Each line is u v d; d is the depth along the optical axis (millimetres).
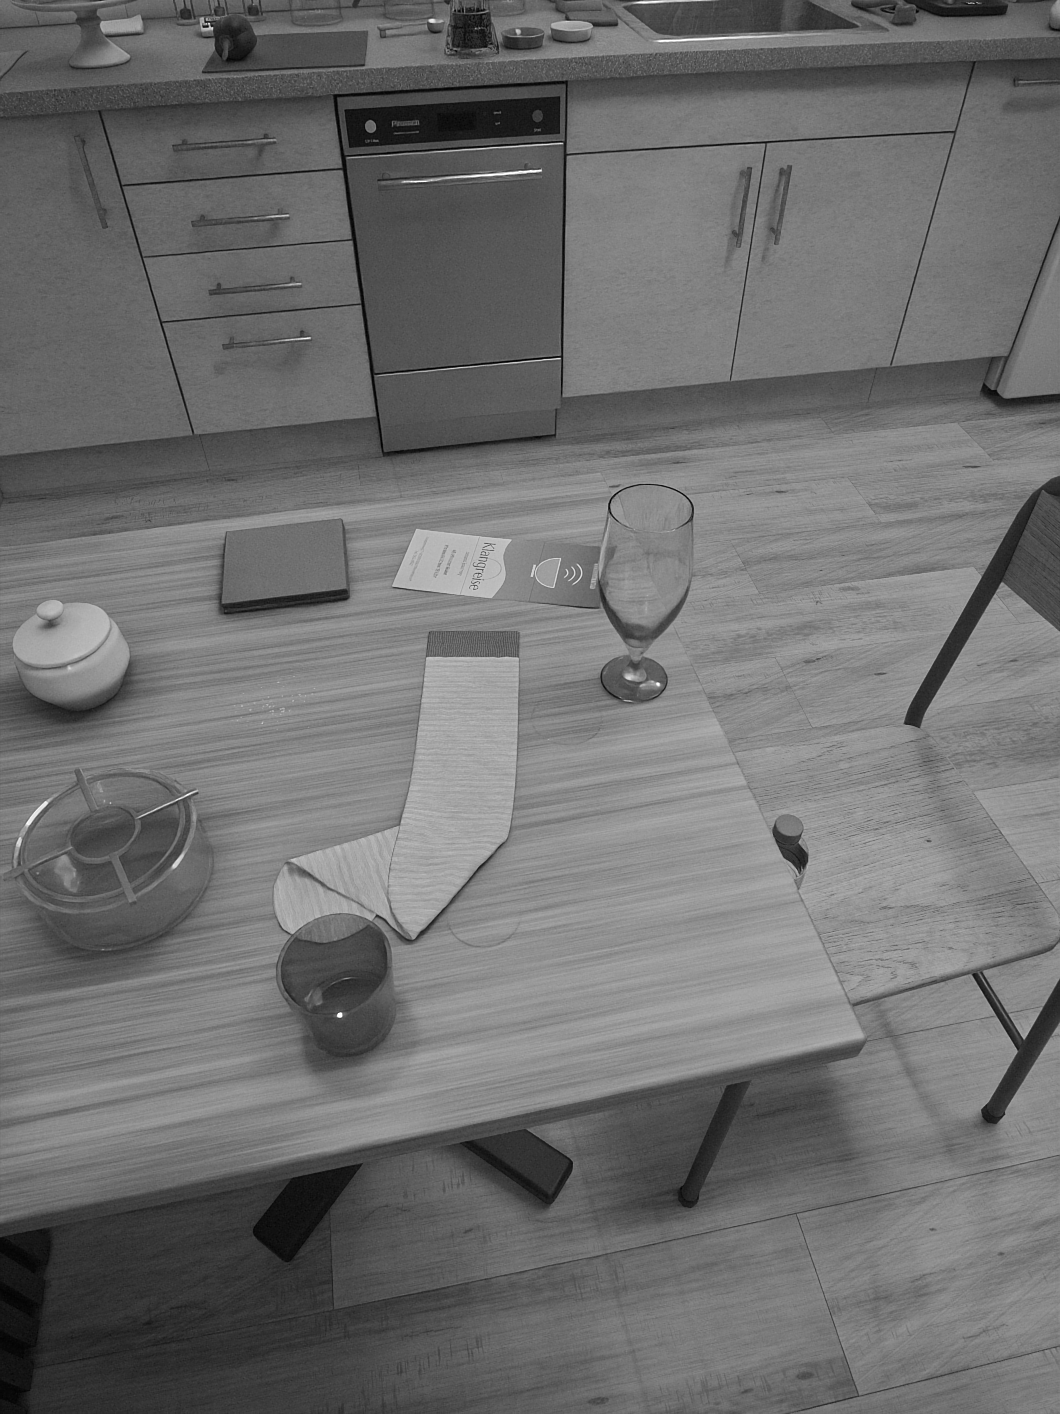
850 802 1110
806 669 1919
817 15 2181
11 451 2229
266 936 673
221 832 737
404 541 997
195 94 1755
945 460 2458
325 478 2422
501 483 2398
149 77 1753
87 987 646
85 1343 1122
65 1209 550
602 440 2538
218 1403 1081
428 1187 1244
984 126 2094
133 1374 1100
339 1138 576
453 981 648
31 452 2307
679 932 673
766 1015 629
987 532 2239
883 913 1006
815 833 1080
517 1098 592
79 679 787
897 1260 1178
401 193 1969
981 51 1944
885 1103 1314
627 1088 596
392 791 764
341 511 1037
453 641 885
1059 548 966
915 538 2224
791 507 2315
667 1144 1279
